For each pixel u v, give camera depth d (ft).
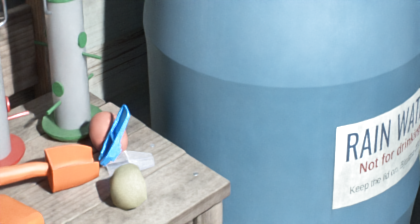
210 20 4.724
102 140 4.707
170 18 4.952
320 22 4.574
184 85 4.990
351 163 4.934
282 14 4.564
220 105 4.859
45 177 4.645
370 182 5.058
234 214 5.108
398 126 5.052
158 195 4.482
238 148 4.916
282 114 4.758
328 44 4.617
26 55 5.390
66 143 4.926
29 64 5.426
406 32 4.846
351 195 5.025
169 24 4.969
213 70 4.784
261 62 4.660
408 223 5.668
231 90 4.775
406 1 4.792
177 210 4.369
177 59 4.946
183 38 4.885
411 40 4.898
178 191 4.508
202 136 5.022
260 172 4.931
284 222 5.039
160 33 5.070
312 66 4.640
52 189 4.503
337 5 4.565
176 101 5.106
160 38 5.073
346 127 4.824
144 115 6.617
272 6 4.557
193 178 4.606
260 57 4.656
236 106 4.814
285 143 4.829
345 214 5.077
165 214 4.343
